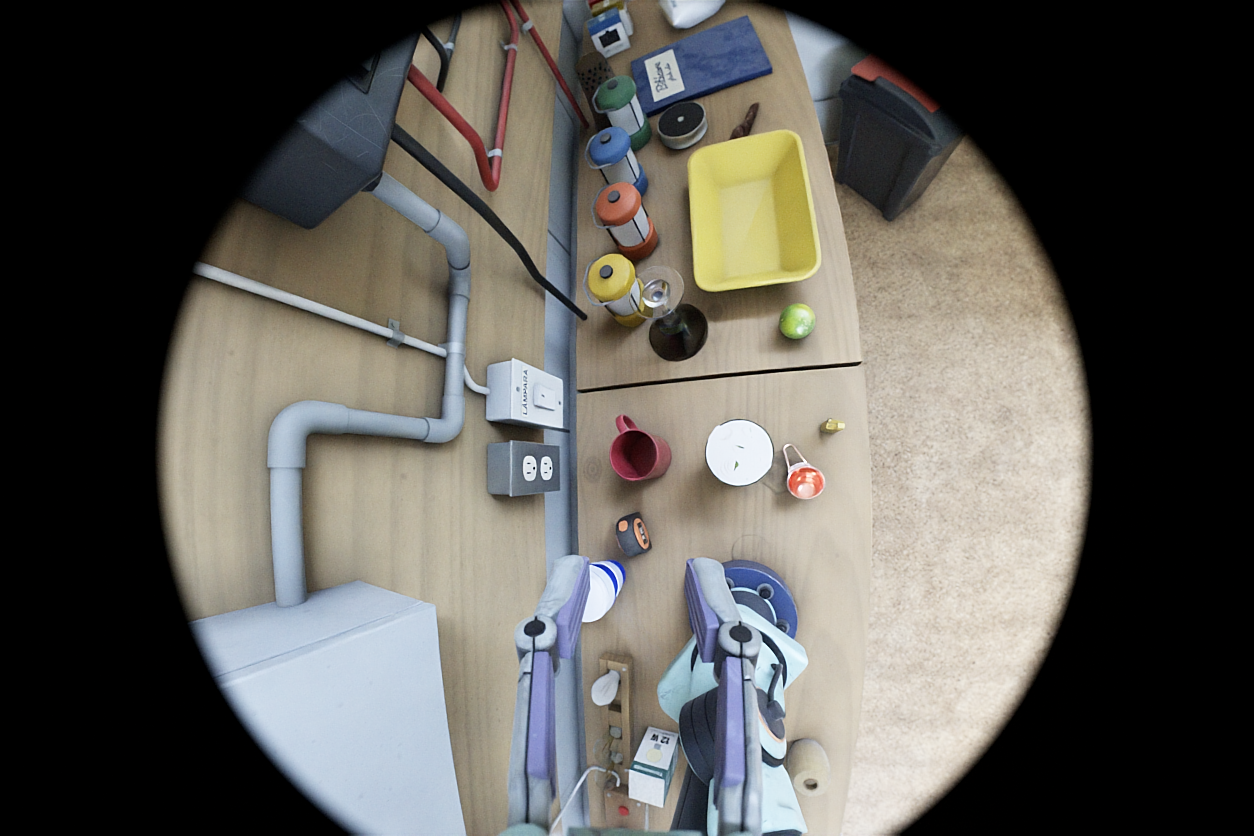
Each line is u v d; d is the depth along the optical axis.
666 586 0.582
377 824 0.151
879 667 1.127
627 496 0.616
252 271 0.185
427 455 0.337
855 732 0.451
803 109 0.510
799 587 0.501
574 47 0.797
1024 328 0.971
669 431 0.591
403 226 0.301
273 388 0.204
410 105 0.289
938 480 1.090
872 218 1.187
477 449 0.406
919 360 1.125
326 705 0.142
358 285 0.263
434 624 0.216
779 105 0.527
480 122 0.392
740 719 0.061
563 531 0.718
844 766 0.452
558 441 0.713
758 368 0.538
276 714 0.120
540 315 0.542
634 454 0.610
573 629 0.095
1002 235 0.992
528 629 0.085
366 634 0.170
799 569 0.503
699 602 0.099
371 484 0.277
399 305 0.304
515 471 0.407
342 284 0.249
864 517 0.471
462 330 0.355
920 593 1.092
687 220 0.591
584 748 0.717
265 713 0.116
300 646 0.146
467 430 0.391
